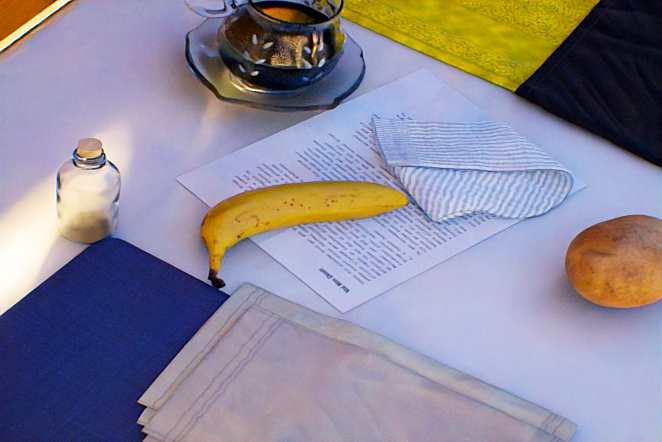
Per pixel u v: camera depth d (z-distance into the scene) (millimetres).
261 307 1217
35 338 1173
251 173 1306
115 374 1165
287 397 1165
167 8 1411
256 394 1163
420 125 1362
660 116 1414
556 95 1402
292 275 1249
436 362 1210
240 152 1318
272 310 1217
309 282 1246
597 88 1419
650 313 1280
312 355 1191
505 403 1197
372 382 1184
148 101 1339
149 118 1328
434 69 1415
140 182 1284
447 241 1293
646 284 1229
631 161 1382
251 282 1239
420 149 1338
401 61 1415
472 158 1335
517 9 1474
